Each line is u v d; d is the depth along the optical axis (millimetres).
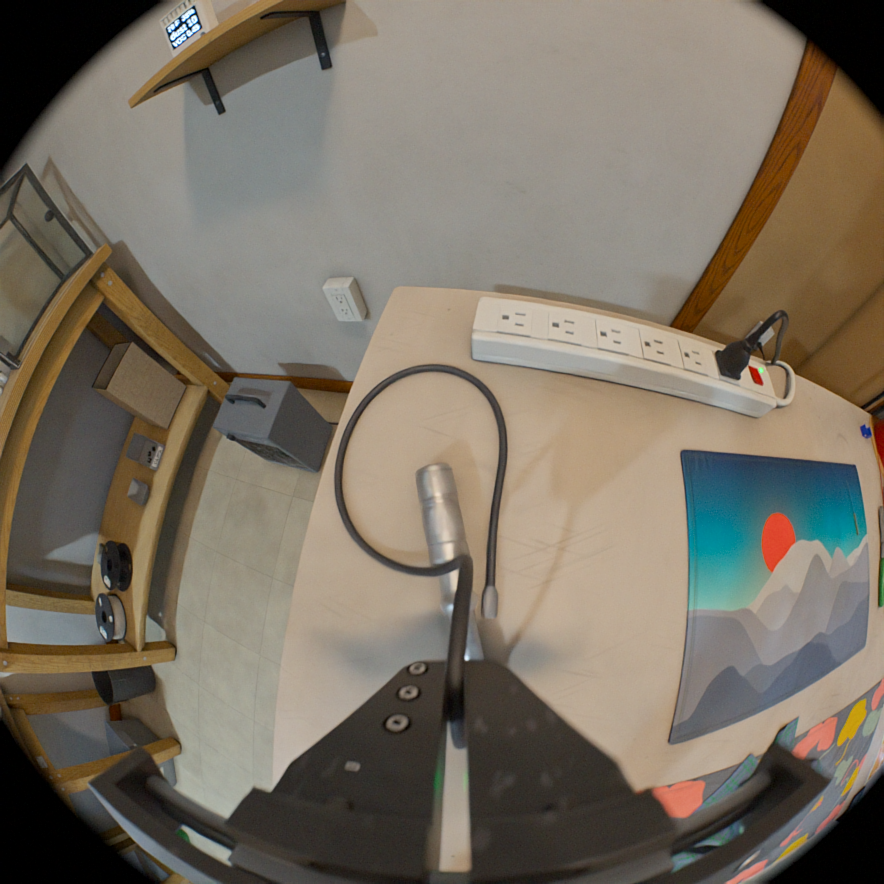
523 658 180
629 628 181
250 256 552
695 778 112
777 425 230
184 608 839
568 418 244
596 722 154
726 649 159
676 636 173
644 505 214
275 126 271
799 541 180
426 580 204
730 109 138
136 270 537
